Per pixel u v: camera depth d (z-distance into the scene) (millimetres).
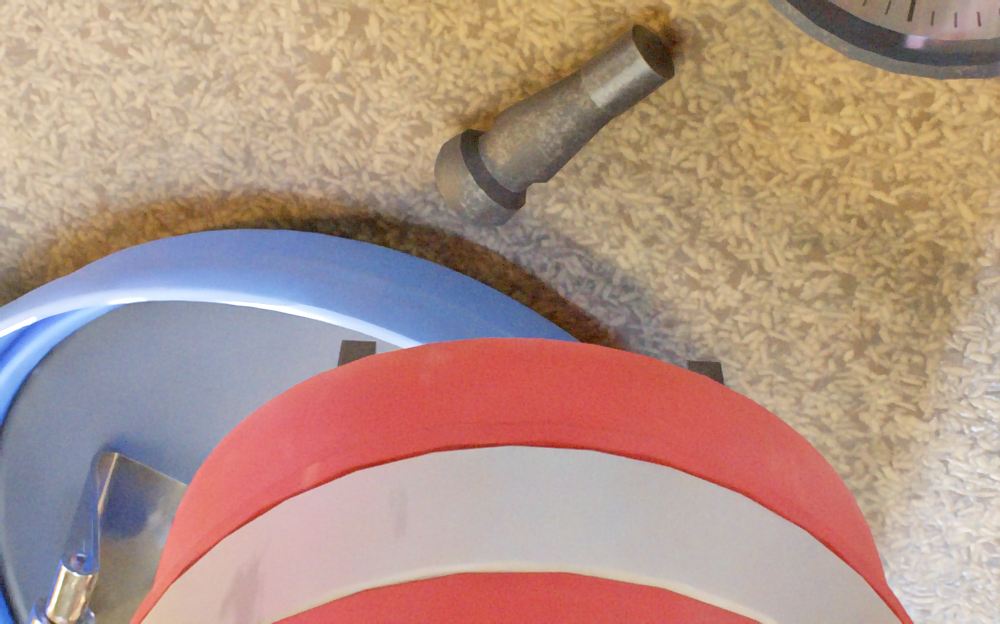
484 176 377
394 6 383
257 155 406
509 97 385
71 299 391
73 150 417
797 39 364
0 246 434
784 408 401
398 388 228
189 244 410
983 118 362
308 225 411
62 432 450
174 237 415
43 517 463
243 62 397
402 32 385
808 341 392
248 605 176
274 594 175
